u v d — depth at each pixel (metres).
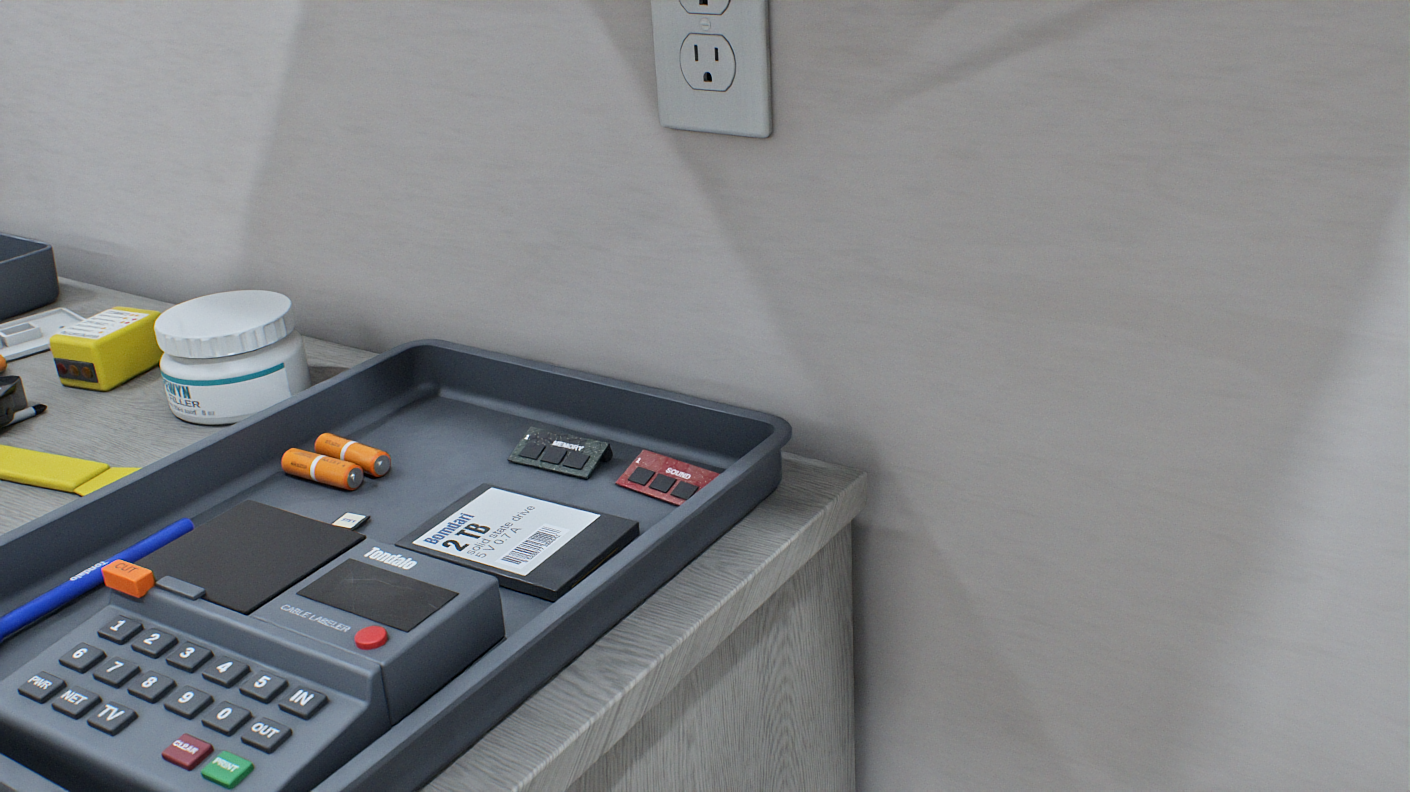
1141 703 0.715
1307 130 0.563
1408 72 0.535
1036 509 0.705
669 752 0.628
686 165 0.746
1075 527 0.697
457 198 0.856
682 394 0.751
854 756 0.818
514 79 0.792
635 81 0.744
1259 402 0.618
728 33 0.693
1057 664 0.736
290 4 0.872
